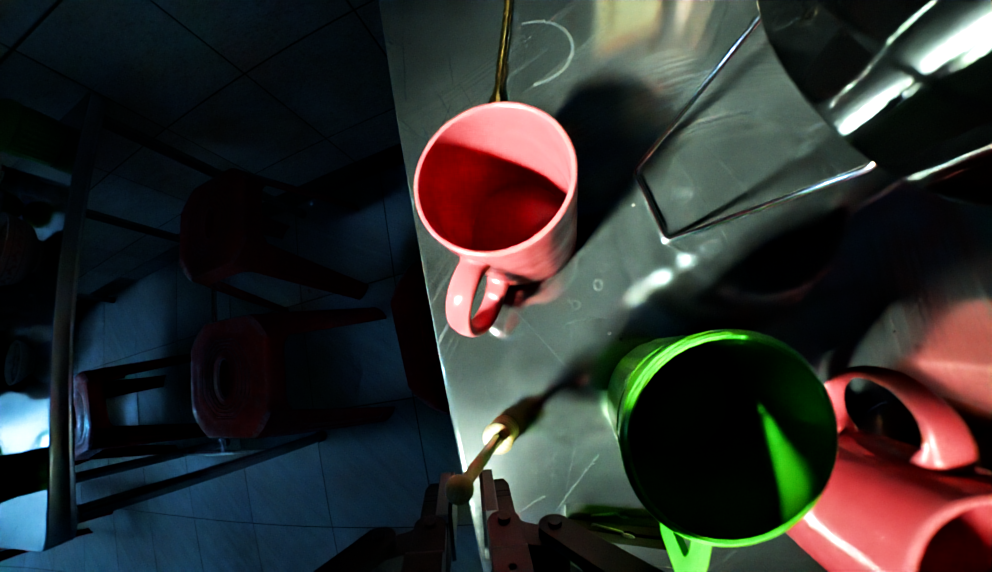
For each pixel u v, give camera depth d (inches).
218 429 27.42
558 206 9.60
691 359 8.04
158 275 60.60
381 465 41.27
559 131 6.06
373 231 46.55
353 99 33.82
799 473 4.51
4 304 22.22
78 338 69.21
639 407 8.23
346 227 48.01
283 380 28.16
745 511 4.80
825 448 4.16
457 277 6.73
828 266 7.45
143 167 34.26
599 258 9.21
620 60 9.84
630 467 4.81
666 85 9.32
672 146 9.06
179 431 44.46
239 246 29.92
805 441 4.63
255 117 32.66
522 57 10.82
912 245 6.83
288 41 25.59
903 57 2.67
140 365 43.75
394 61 12.38
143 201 40.04
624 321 8.79
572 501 8.47
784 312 7.66
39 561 63.79
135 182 36.20
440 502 5.35
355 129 38.32
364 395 43.33
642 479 5.49
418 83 11.86
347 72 30.34
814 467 4.26
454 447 39.05
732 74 8.79
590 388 8.79
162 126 29.90
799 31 4.04
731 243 8.27
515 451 9.09
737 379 6.91
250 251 30.83
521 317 9.59
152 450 47.88
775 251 7.91
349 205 46.08
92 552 57.92
